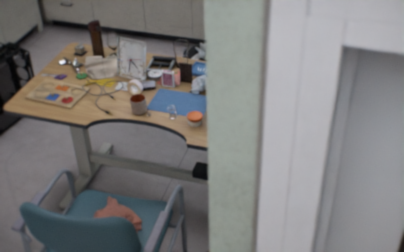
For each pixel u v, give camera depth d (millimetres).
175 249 3013
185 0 4557
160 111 2757
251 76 586
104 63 3111
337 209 886
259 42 558
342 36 515
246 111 615
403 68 707
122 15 4831
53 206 3293
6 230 3145
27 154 3687
